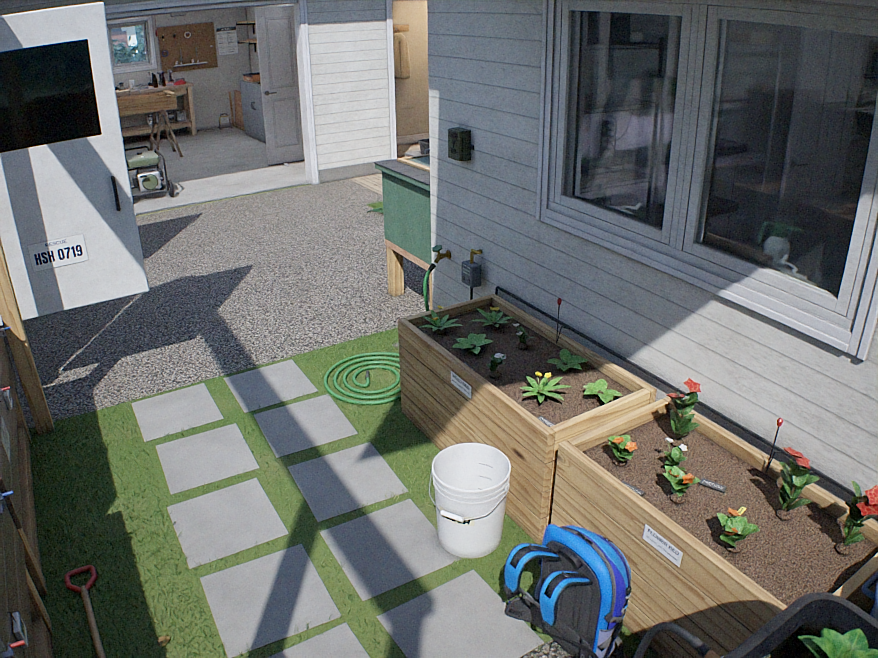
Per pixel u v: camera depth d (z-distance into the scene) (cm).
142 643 224.3
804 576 183.7
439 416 319.9
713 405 252.5
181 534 275.7
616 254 279.7
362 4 737.9
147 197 770.4
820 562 188.1
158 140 945.1
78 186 333.1
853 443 202.0
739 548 194.2
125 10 613.5
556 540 207.3
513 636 229.0
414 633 231.2
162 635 228.1
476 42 325.1
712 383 250.5
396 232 464.2
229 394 377.3
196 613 238.1
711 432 246.3
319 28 724.2
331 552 268.0
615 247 276.7
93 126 325.4
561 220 303.3
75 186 332.3
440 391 312.6
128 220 353.4
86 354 421.8
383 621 236.1
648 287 268.4
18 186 317.1
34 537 260.4
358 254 575.4
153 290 515.2
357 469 316.0
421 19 932.8
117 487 303.1
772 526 203.9
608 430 247.7
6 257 326.6
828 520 204.1
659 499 218.8
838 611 132.3
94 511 287.4
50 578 249.7
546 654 221.5
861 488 202.1
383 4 750.3
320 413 358.9
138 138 1141.0
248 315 470.5
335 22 730.6
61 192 329.6
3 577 171.3
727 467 232.2
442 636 229.8
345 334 441.8
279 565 261.0
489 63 320.7
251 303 488.8
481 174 350.7
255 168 880.9
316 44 729.8
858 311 190.3
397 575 256.4
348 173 810.3
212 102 1185.1
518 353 311.2
